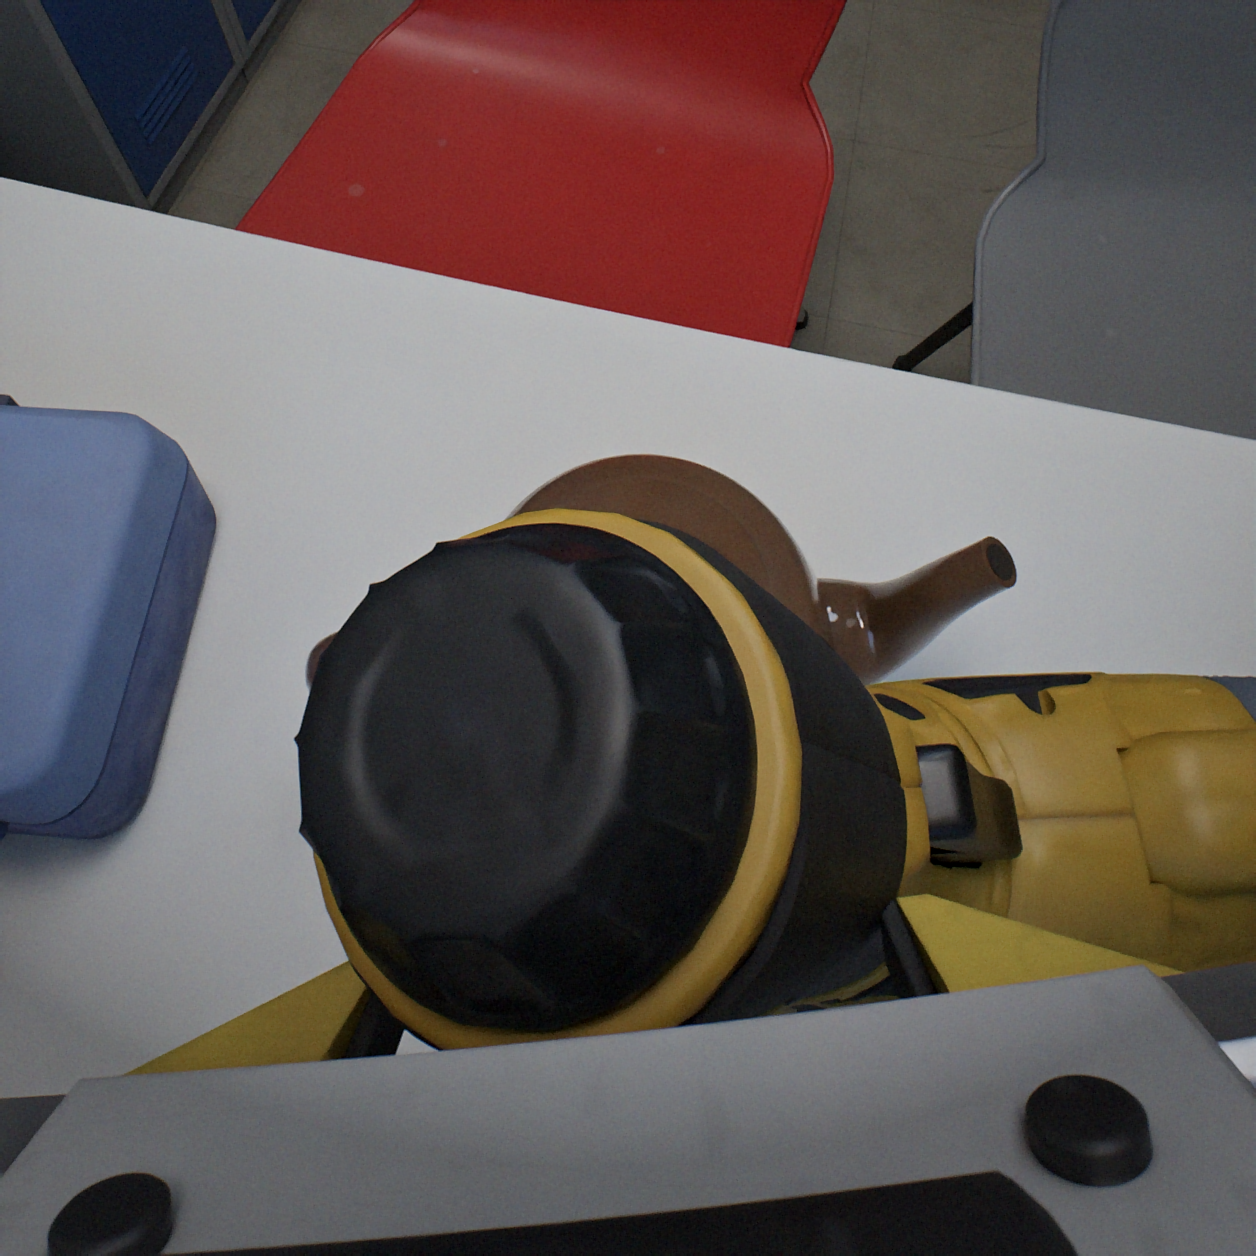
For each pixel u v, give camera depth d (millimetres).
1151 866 152
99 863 411
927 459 515
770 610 100
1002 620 465
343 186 972
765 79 994
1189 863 149
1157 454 512
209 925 397
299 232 935
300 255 602
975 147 1578
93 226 619
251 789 428
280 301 583
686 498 383
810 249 902
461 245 944
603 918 74
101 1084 67
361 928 78
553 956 75
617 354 558
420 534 498
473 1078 64
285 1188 56
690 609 92
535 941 74
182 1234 53
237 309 580
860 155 1574
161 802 425
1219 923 152
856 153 1577
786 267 896
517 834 75
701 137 1006
